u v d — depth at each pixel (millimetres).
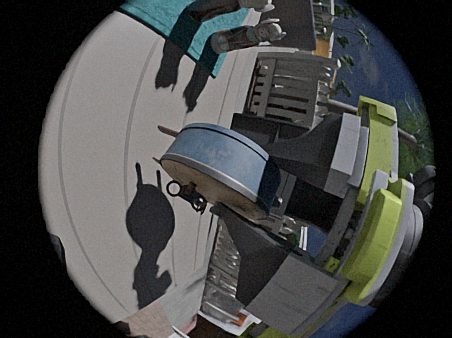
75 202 73
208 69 186
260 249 59
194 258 330
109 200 116
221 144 78
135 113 122
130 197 143
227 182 70
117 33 54
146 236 176
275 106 2498
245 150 80
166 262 229
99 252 98
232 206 101
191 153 75
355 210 64
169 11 80
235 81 265
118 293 113
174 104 165
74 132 63
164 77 135
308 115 1191
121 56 75
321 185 81
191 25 118
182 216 248
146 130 143
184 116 188
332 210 894
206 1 81
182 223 253
